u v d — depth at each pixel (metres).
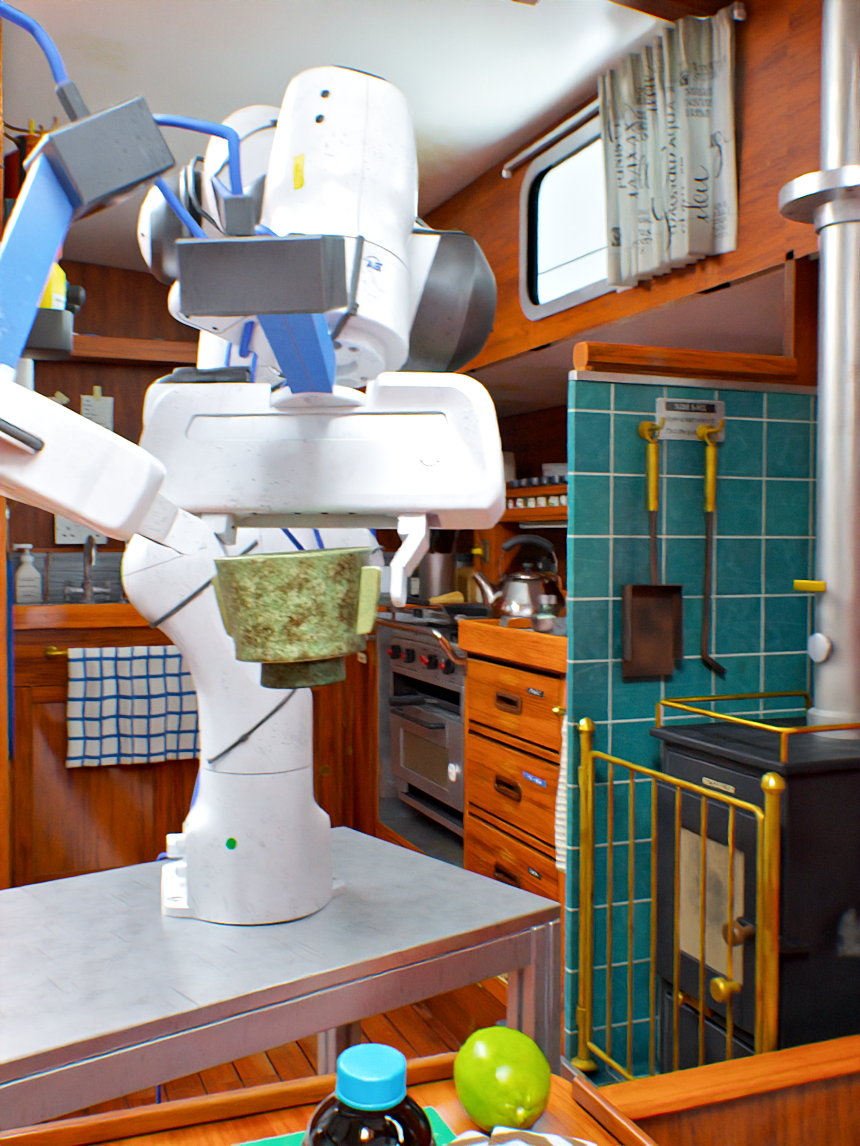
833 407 1.247
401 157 0.641
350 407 0.602
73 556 3.414
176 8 1.776
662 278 1.752
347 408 0.602
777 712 1.462
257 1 1.736
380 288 0.608
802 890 1.127
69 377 3.396
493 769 2.271
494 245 2.315
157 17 1.810
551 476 2.809
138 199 2.756
